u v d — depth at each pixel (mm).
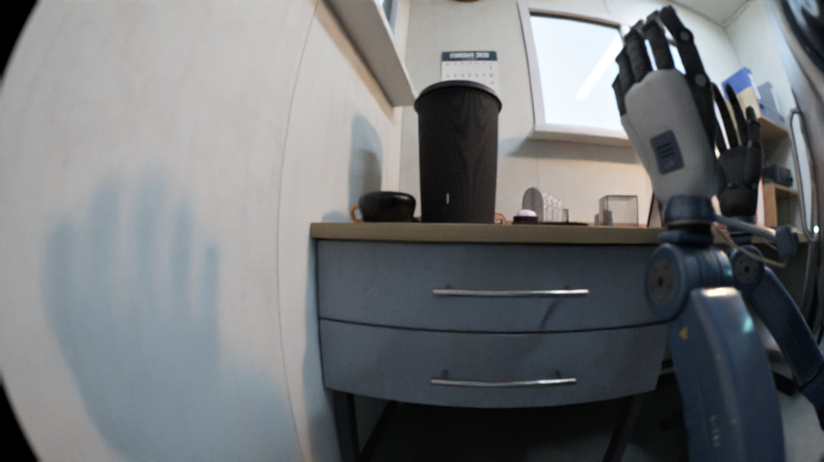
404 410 965
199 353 209
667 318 188
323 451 428
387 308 454
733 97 244
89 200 95
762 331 318
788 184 561
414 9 1101
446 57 1063
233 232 278
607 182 957
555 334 412
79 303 80
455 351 435
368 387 455
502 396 420
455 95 568
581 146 977
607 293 401
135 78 118
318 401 446
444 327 439
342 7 434
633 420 399
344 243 469
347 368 462
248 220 305
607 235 385
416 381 443
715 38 822
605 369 394
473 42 1053
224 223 263
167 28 131
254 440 258
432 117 593
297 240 419
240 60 248
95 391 72
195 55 180
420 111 632
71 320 69
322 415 452
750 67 702
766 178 622
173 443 135
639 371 382
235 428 232
